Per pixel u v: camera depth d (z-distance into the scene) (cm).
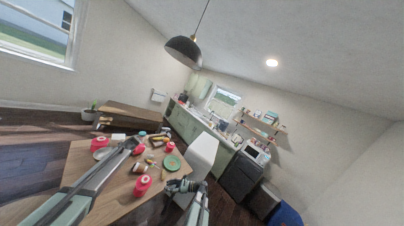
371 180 105.7
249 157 175.8
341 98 129.1
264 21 82.7
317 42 77.9
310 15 64.2
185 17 128.0
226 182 183.6
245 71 195.3
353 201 108.3
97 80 189.1
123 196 56.9
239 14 87.6
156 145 107.2
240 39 116.9
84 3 141.1
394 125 117.9
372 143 127.0
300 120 171.4
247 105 230.0
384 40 58.5
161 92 289.7
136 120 231.0
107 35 170.9
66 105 176.8
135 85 239.1
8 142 105.7
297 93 176.0
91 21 153.0
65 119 162.8
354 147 134.8
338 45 72.7
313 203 149.0
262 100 212.1
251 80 225.7
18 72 132.5
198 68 77.0
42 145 117.1
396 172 93.2
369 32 58.4
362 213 96.5
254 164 162.3
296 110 176.4
